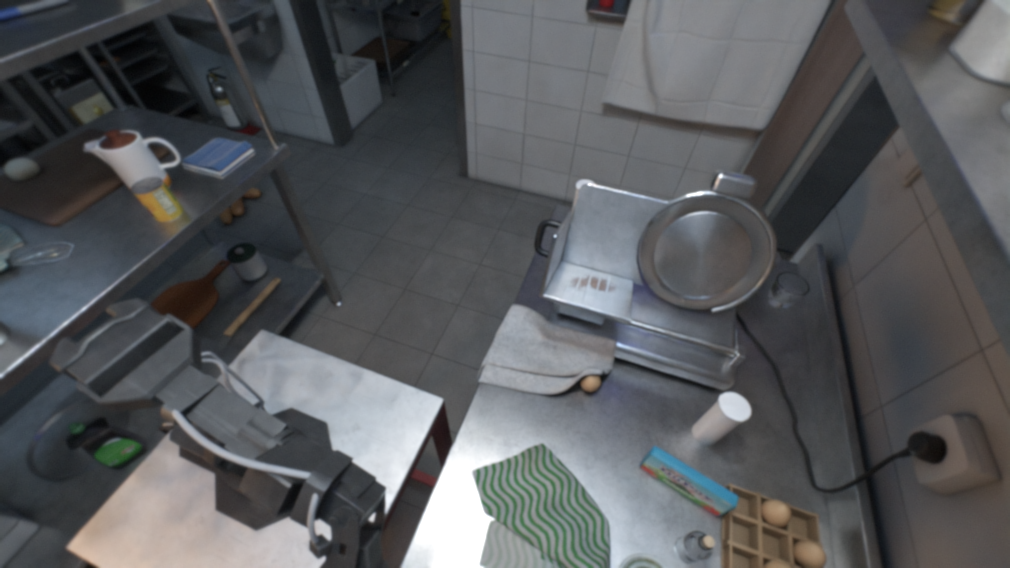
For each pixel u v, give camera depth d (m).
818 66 1.646
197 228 1.220
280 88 2.786
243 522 0.726
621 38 1.803
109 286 1.045
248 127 3.021
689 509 0.753
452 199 2.648
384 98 3.444
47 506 1.335
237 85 2.898
